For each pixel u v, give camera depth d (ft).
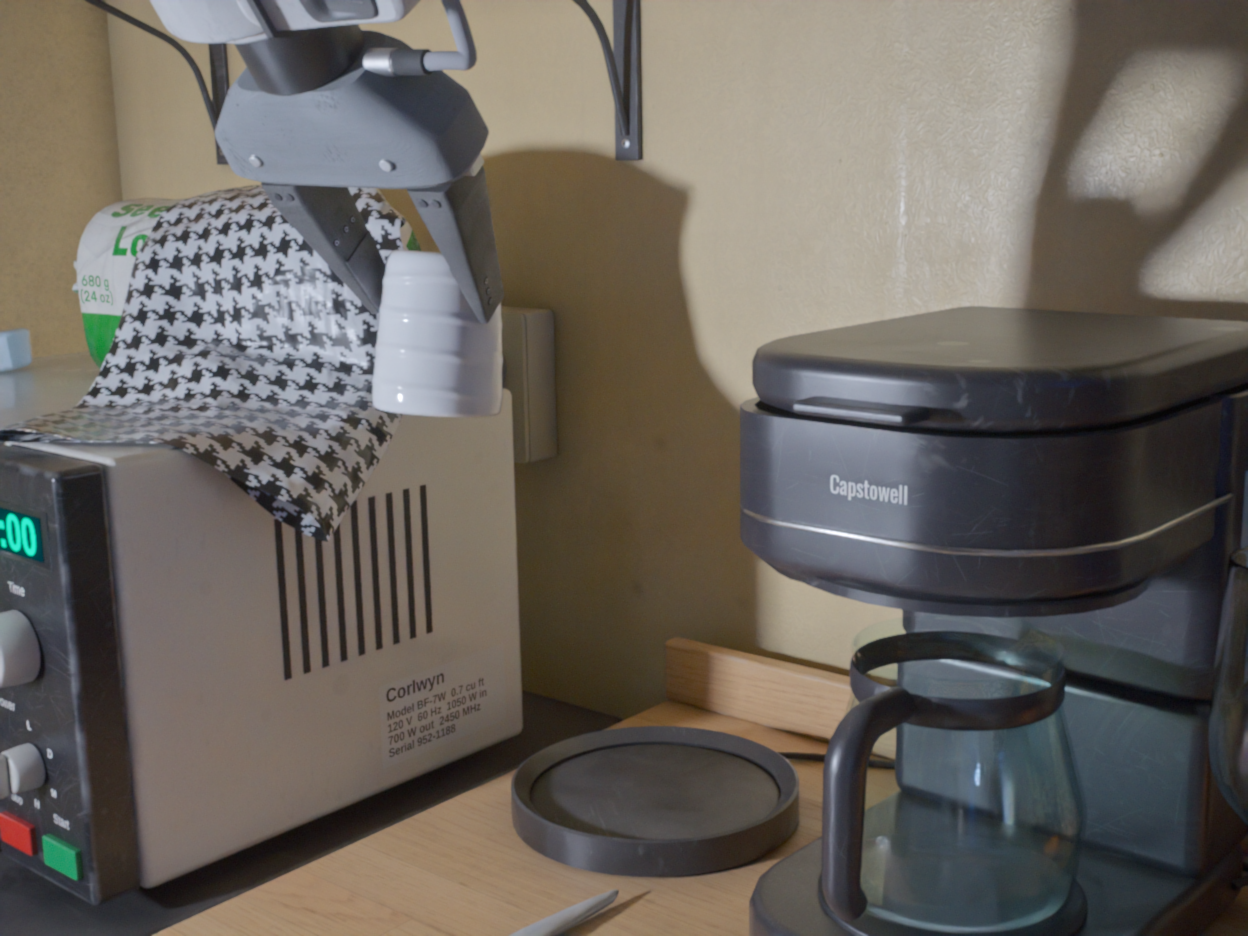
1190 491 2.222
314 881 2.779
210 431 2.825
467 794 3.144
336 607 3.058
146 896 2.874
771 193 3.405
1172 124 2.824
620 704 3.965
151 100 4.814
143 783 2.768
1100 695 2.523
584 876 2.780
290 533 2.949
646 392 3.732
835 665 3.511
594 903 2.637
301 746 3.032
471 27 3.898
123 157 4.959
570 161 3.763
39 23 4.718
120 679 2.710
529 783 3.055
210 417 2.935
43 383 3.551
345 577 3.066
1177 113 2.815
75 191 4.873
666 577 3.792
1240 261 2.788
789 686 3.417
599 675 3.996
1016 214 3.047
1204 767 2.431
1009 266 3.075
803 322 3.409
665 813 2.914
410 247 3.368
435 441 3.207
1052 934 2.291
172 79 4.729
